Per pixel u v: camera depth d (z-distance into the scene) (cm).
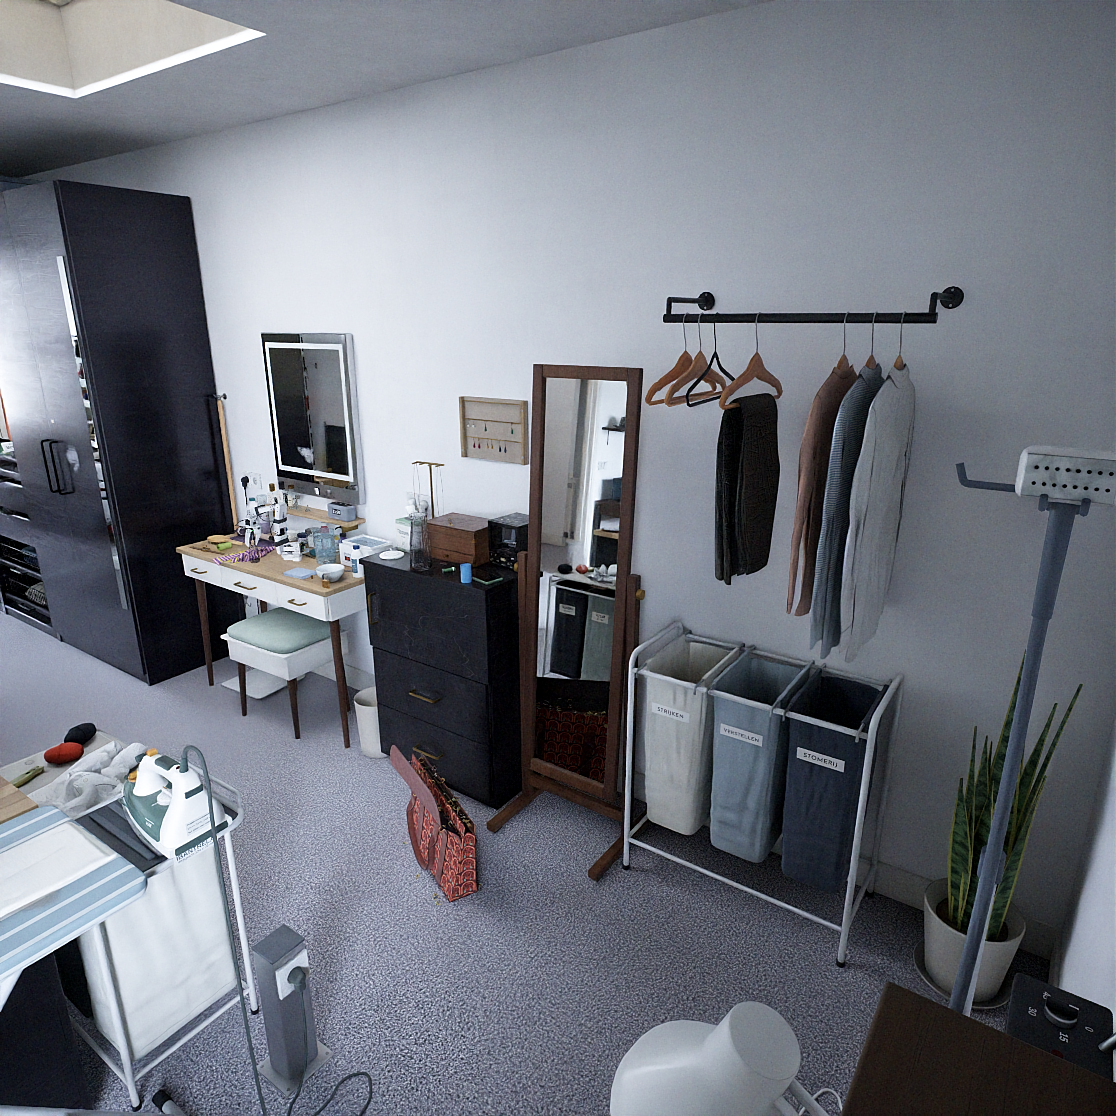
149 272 354.4
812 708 234.7
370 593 294.0
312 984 214.7
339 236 315.3
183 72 260.9
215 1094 184.3
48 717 358.7
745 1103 49.4
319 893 248.7
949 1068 25.4
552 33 225.6
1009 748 114.2
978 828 197.9
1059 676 203.6
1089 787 206.1
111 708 366.9
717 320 206.1
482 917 238.6
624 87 231.3
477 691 273.0
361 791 302.3
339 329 329.1
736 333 230.4
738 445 211.1
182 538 389.7
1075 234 178.6
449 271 287.1
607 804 271.9
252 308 359.5
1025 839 193.1
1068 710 184.9
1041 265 183.8
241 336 369.6
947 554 211.9
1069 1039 91.1
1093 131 172.3
